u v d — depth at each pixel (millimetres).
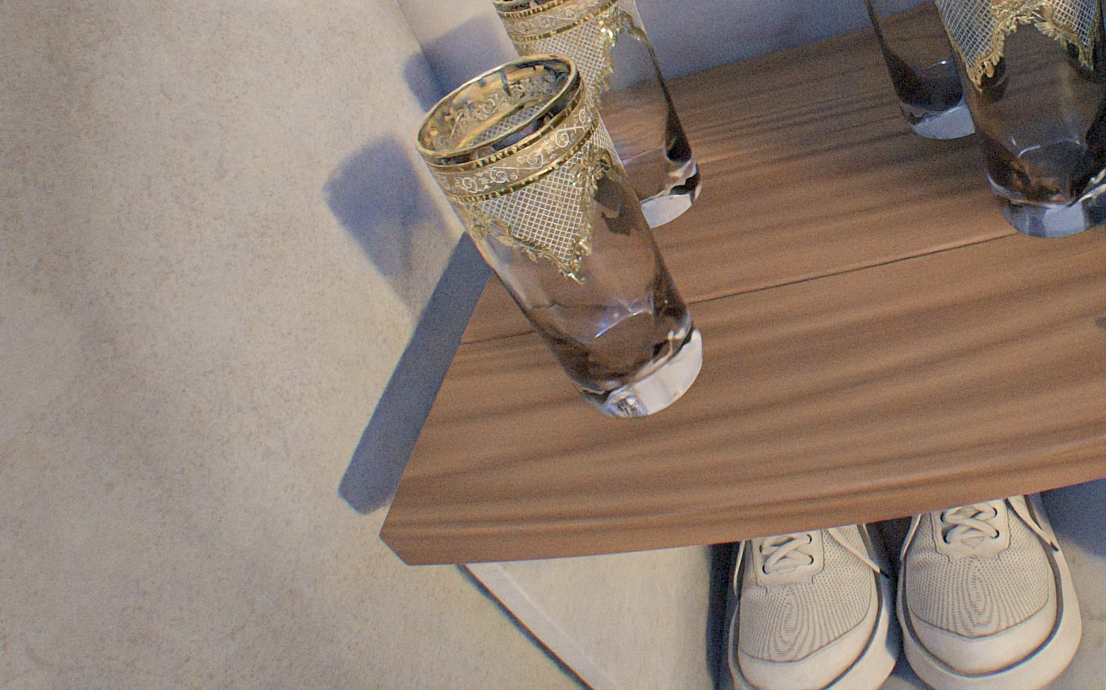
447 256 630
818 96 581
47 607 253
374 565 459
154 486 332
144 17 398
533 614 417
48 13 336
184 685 303
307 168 504
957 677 495
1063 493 646
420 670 461
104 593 284
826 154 521
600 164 336
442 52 666
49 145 325
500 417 403
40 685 234
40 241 309
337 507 447
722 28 655
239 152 450
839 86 585
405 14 649
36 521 265
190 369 377
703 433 364
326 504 439
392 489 498
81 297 324
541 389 413
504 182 311
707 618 602
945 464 319
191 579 333
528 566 418
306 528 418
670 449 361
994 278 396
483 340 461
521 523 344
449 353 599
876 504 327
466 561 358
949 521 566
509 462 376
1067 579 553
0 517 248
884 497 324
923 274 412
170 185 394
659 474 351
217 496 367
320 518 431
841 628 540
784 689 513
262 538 386
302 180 497
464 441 394
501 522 346
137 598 299
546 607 420
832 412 356
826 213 473
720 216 497
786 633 537
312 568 411
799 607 553
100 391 320
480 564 393
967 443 325
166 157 396
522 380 422
